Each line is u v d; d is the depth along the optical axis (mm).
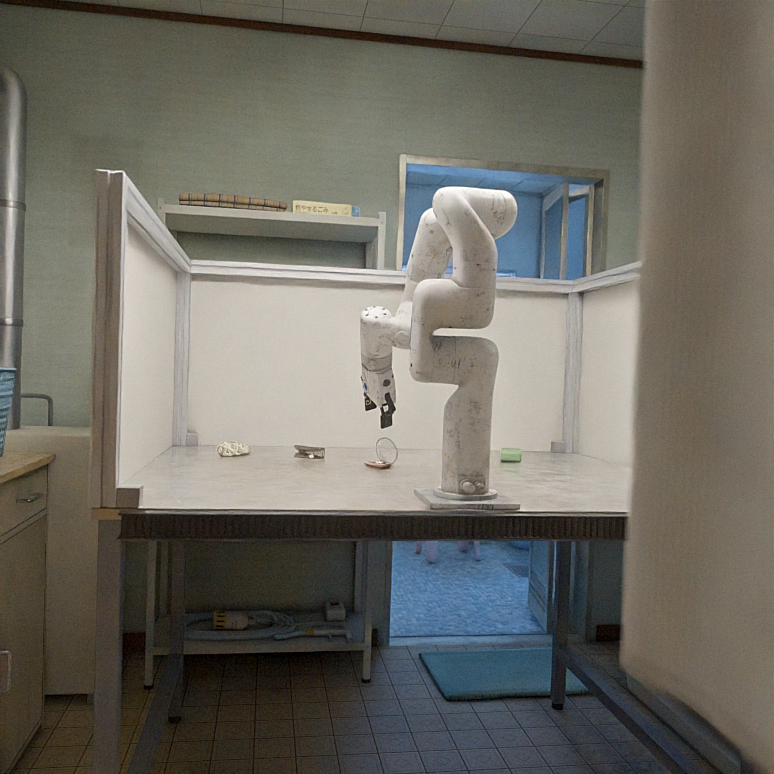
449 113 3118
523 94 3163
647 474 478
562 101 3190
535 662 2988
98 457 1319
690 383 447
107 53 2906
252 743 2287
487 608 3693
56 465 2473
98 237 1308
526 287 2538
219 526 1327
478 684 2754
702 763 2259
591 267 3321
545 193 5517
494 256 1457
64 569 2487
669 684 460
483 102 3138
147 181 2943
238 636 2727
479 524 1397
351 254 3073
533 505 1502
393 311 2514
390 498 1526
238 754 2219
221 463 1987
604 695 2209
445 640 3214
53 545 2479
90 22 2893
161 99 2942
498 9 2818
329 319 2484
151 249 1876
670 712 2482
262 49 2995
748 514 397
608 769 2206
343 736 2350
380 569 3131
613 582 3291
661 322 467
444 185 5444
